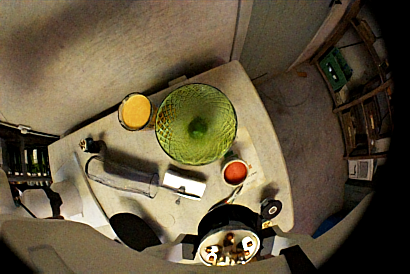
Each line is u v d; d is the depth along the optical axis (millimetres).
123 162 332
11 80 166
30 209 104
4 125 252
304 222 425
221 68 340
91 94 424
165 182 274
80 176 340
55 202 208
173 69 476
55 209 191
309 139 772
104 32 240
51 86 292
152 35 303
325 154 628
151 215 264
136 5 212
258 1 253
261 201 206
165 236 231
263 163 239
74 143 407
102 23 218
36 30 135
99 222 268
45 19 132
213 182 260
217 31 350
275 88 1038
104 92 447
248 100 295
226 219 62
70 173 356
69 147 411
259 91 1082
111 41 272
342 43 447
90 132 397
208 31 343
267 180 221
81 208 292
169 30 305
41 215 129
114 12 207
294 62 855
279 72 985
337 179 407
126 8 210
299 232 384
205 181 257
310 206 489
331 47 642
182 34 331
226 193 242
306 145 770
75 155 375
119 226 199
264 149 249
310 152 727
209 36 364
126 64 366
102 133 381
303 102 897
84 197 311
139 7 219
